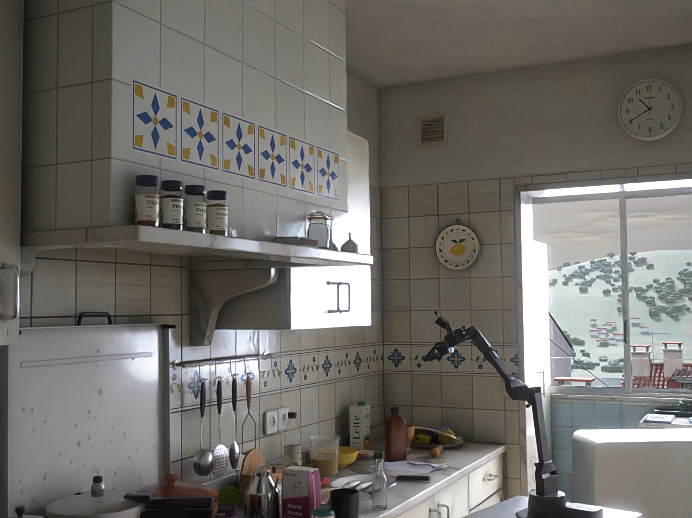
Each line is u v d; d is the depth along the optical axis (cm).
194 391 261.7
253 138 197.4
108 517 186.6
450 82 388.0
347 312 280.7
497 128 376.6
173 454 251.0
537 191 368.0
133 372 232.1
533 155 368.6
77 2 158.9
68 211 157.2
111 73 154.2
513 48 344.8
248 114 195.9
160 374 242.5
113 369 224.9
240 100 193.0
